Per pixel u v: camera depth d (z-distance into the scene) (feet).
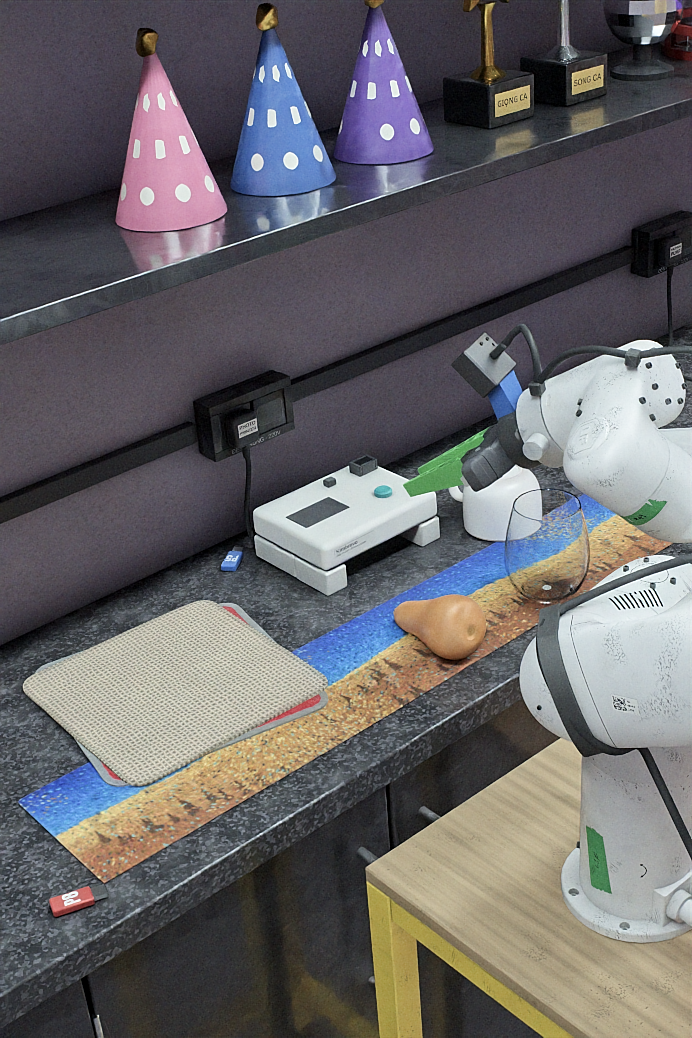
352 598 5.193
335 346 5.709
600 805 3.592
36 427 4.888
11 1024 3.720
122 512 5.265
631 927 3.696
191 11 4.744
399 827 4.593
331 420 5.833
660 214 6.863
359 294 5.701
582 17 6.032
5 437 4.818
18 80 4.412
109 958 3.840
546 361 6.649
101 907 3.874
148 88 4.199
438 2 5.462
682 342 7.105
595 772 3.561
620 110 5.239
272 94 4.469
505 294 6.283
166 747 4.453
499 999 3.717
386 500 5.388
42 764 4.455
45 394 4.868
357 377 5.850
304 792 4.246
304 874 4.342
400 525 5.350
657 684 2.967
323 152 4.604
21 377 4.781
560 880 3.914
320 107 5.249
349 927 4.594
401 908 3.950
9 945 3.770
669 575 3.353
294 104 4.497
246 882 4.170
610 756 3.493
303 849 4.298
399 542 5.531
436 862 4.014
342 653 4.874
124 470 5.148
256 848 4.098
